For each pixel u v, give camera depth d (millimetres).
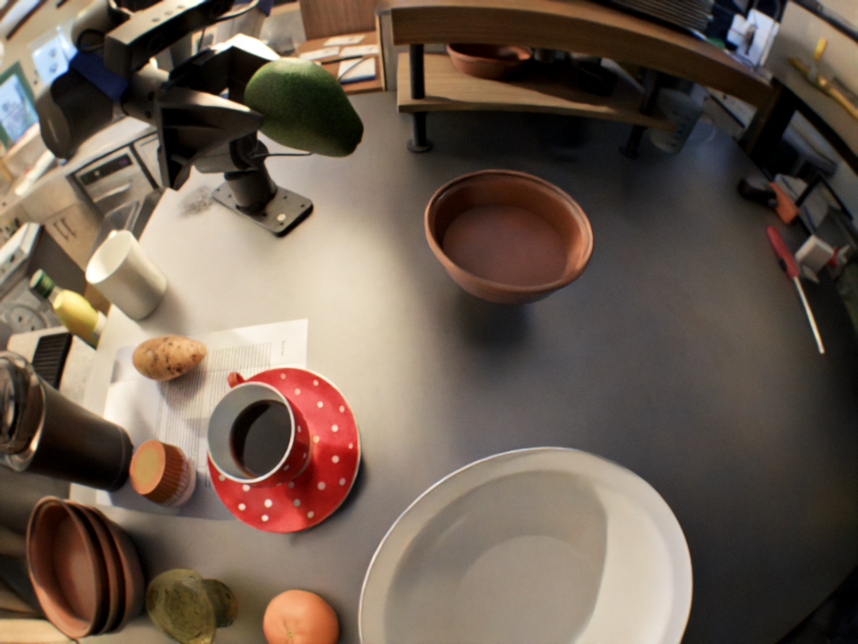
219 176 521
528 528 233
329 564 262
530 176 327
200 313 385
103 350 359
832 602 157
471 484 217
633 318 378
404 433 321
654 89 414
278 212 448
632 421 321
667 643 151
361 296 392
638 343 363
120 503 267
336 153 238
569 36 336
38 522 173
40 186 958
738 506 267
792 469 276
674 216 467
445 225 332
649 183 504
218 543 263
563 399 335
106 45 102
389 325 374
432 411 331
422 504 209
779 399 321
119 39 103
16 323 989
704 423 315
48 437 172
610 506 218
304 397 323
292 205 454
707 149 594
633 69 2598
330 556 266
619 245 432
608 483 215
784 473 275
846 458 265
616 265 415
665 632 157
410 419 327
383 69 656
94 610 142
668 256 426
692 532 262
